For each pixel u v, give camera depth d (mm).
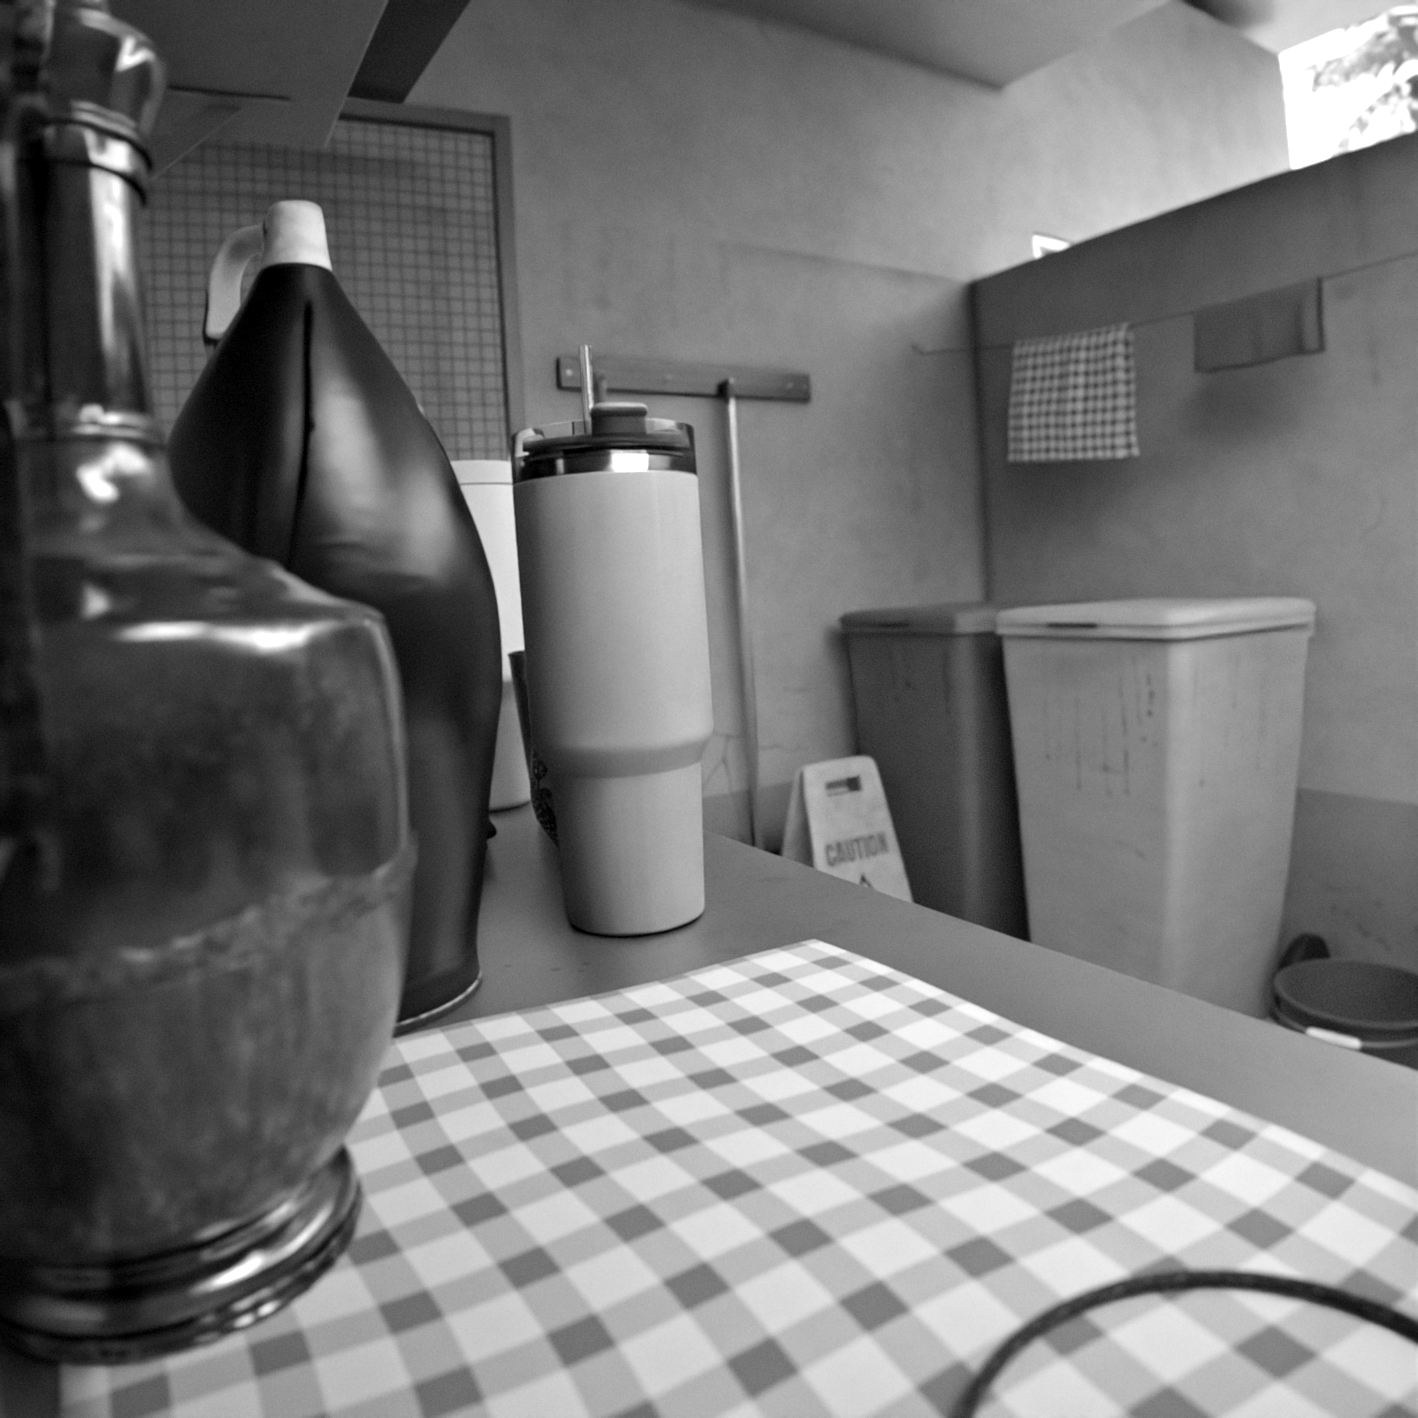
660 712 446
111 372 204
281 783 186
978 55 2684
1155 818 1839
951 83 2793
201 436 334
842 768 2272
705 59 2372
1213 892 1895
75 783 159
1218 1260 210
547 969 429
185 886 171
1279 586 2170
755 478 2530
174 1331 194
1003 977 389
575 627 438
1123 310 2433
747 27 2426
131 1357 190
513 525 737
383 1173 271
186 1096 177
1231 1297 197
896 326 2735
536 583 446
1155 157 3304
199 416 338
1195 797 1817
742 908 498
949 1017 354
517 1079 326
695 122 2371
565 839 470
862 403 2690
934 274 2796
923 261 2773
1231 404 2214
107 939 163
